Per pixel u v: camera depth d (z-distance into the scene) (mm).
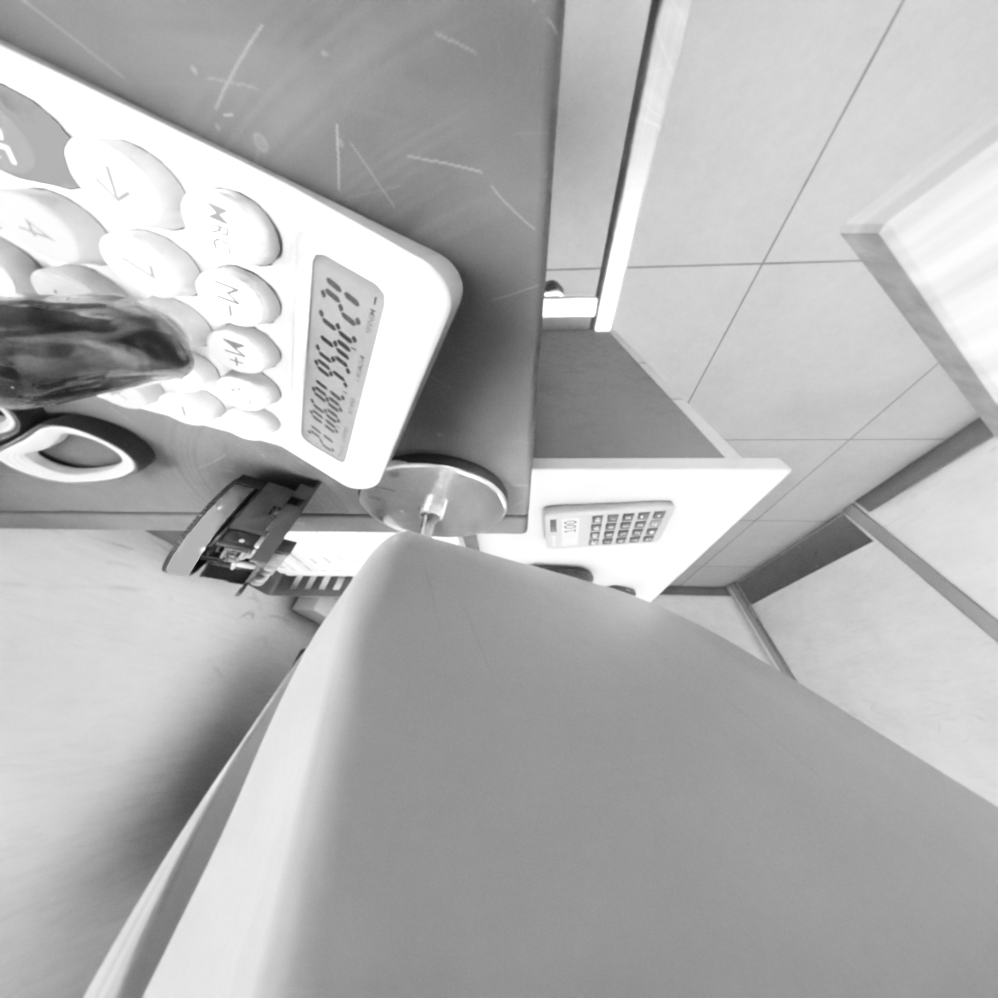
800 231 664
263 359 107
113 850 360
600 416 430
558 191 627
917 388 948
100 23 66
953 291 87
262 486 166
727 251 696
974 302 89
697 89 523
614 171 602
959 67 498
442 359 124
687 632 62
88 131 71
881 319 797
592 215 655
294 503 178
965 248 79
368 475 142
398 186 84
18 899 291
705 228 666
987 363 102
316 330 104
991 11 459
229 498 152
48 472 177
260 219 80
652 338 854
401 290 82
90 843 340
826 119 544
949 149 73
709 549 1806
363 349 101
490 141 77
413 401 113
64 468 180
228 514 149
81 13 65
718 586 2245
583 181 615
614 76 515
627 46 492
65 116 70
